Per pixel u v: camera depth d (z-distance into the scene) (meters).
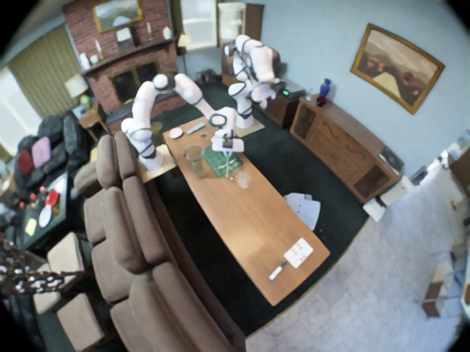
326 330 1.004
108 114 2.123
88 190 1.215
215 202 0.973
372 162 1.412
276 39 2.009
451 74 0.486
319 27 1.377
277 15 1.680
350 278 1.297
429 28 0.421
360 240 1.535
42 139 1.332
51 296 0.551
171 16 1.841
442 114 0.752
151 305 0.432
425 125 0.975
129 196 0.732
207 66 3.199
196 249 1.467
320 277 1.330
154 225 0.702
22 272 0.264
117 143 0.954
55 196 1.190
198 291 0.940
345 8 0.961
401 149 1.353
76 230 1.376
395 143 1.397
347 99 1.705
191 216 1.657
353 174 1.710
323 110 1.722
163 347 0.334
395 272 1.258
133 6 1.201
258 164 2.085
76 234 0.994
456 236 1.360
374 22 0.840
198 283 0.998
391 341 0.750
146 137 0.805
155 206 1.283
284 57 2.127
